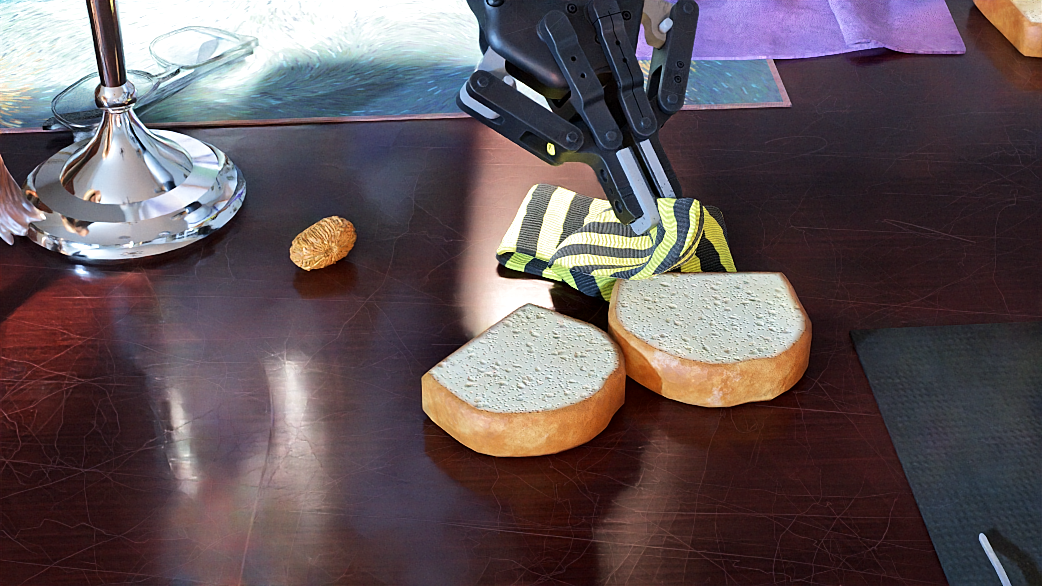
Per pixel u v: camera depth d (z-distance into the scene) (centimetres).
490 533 69.5
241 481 72.0
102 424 75.1
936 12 108.5
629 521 70.1
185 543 69.0
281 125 96.9
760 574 67.6
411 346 79.8
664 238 78.4
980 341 79.8
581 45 79.2
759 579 67.4
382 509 70.6
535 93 99.7
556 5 79.3
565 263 82.2
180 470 72.6
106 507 70.7
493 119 78.7
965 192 91.1
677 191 79.3
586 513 70.5
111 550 68.6
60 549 68.7
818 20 107.5
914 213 89.4
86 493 71.4
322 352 79.4
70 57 103.4
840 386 77.4
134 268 85.1
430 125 96.9
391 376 78.0
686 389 75.6
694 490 71.6
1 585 67.0
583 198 89.1
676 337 76.4
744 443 74.1
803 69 102.6
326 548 68.7
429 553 68.5
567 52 78.2
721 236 85.0
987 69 102.6
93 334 80.6
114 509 70.6
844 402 76.5
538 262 85.0
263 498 71.2
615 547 68.8
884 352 79.1
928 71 102.4
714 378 74.9
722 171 92.8
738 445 74.0
